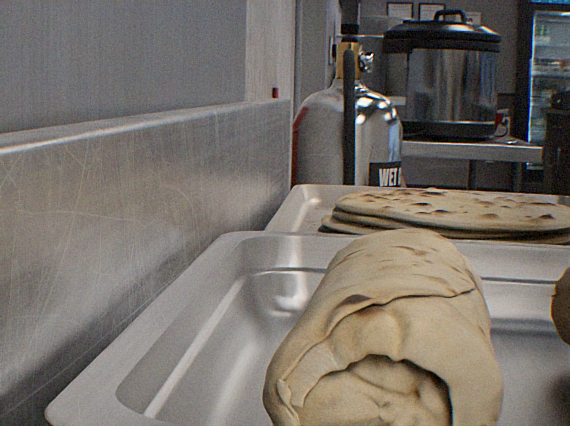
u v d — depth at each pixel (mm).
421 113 3088
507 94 9465
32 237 250
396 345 282
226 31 882
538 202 793
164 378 316
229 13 895
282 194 969
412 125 3116
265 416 359
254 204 733
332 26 3278
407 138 3149
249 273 501
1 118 356
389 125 1307
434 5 9430
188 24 700
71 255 284
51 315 269
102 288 320
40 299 259
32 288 252
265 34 1239
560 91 7023
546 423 350
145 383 289
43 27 394
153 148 382
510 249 488
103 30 482
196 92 747
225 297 442
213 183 534
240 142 636
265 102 792
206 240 521
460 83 3036
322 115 1310
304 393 288
